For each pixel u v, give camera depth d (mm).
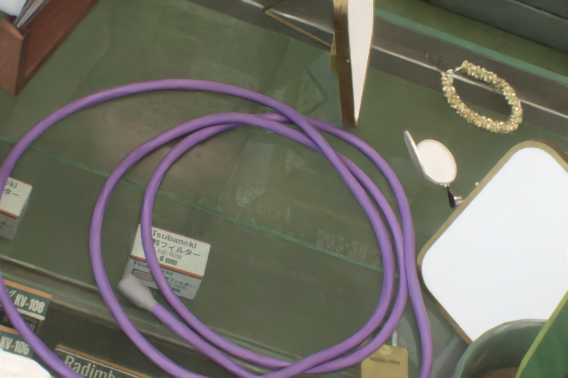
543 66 2547
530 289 1064
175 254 1337
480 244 1080
